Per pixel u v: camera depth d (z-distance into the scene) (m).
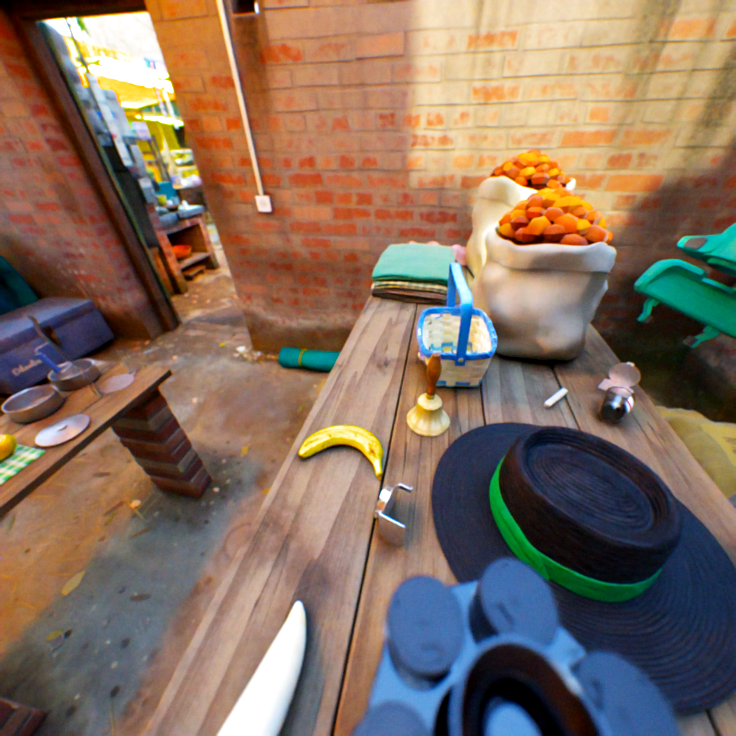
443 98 1.430
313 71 1.457
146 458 1.363
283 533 0.422
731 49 1.193
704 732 0.277
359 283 2.051
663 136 1.373
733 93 1.259
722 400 1.665
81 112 2.006
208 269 4.260
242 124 1.637
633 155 1.428
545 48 1.281
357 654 0.321
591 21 1.217
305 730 0.280
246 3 1.471
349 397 0.646
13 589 1.200
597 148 1.438
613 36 1.229
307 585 0.372
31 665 1.024
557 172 0.908
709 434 1.277
